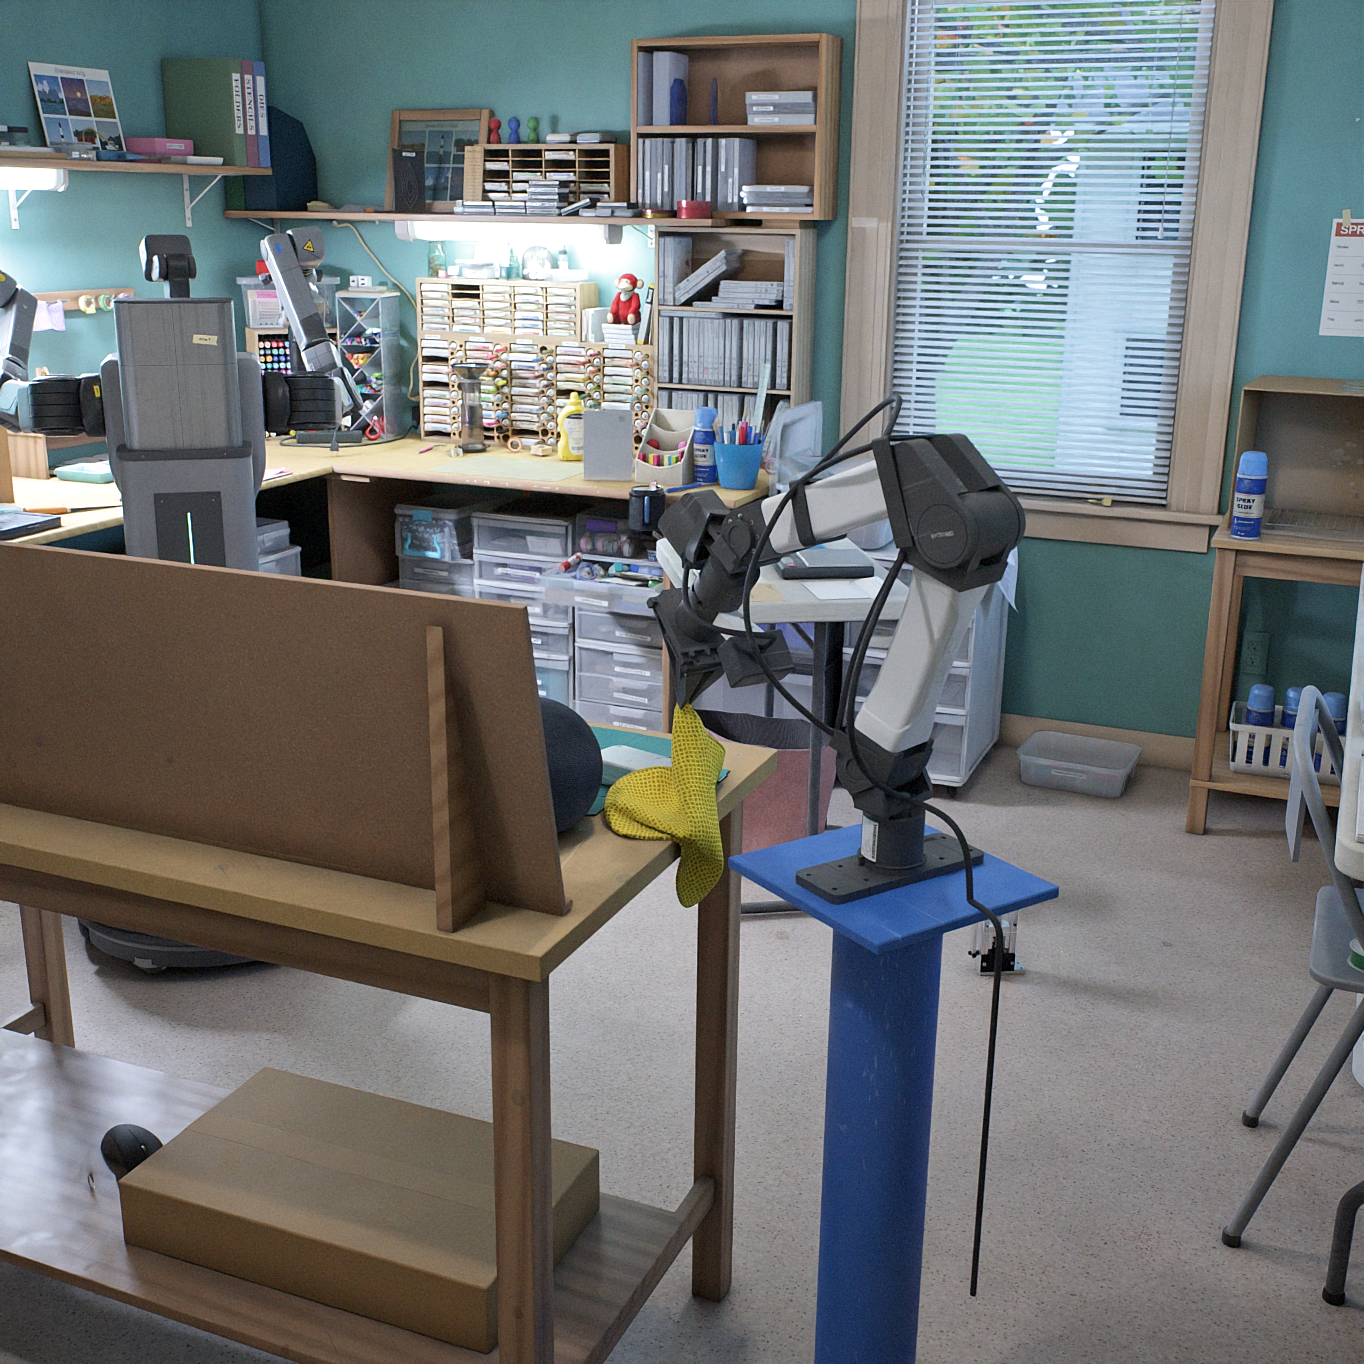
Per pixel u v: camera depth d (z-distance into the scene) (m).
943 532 1.425
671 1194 2.472
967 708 4.024
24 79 4.109
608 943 3.305
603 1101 2.725
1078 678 4.434
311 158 4.923
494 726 1.492
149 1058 2.842
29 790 1.814
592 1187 2.041
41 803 1.816
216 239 4.855
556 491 4.190
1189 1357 2.136
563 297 4.599
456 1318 1.812
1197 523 4.161
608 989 3.112
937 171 4.242
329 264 5.042
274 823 1.675
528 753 1.491
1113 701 4.412
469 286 4.835
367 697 1.539
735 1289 2.258
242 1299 1.896
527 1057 1.565
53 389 3.017
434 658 1.458
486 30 4.628
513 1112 1.591
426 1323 1.832
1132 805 4.106
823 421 4.532
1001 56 4.118
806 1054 2.884
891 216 4.296
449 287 4.739
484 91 4.680
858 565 3.352
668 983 3.139
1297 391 3.663
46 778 1.792
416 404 5.044
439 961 1.593
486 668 1.463
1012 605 4.026
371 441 4.895
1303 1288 2.276
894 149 4.247
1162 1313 2.220
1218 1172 2.547
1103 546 4.312
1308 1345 2.161
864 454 4.494
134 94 4.469
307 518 5.333
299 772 1.625
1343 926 2.373
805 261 4.333
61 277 4.306
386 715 1.540
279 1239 1.888
